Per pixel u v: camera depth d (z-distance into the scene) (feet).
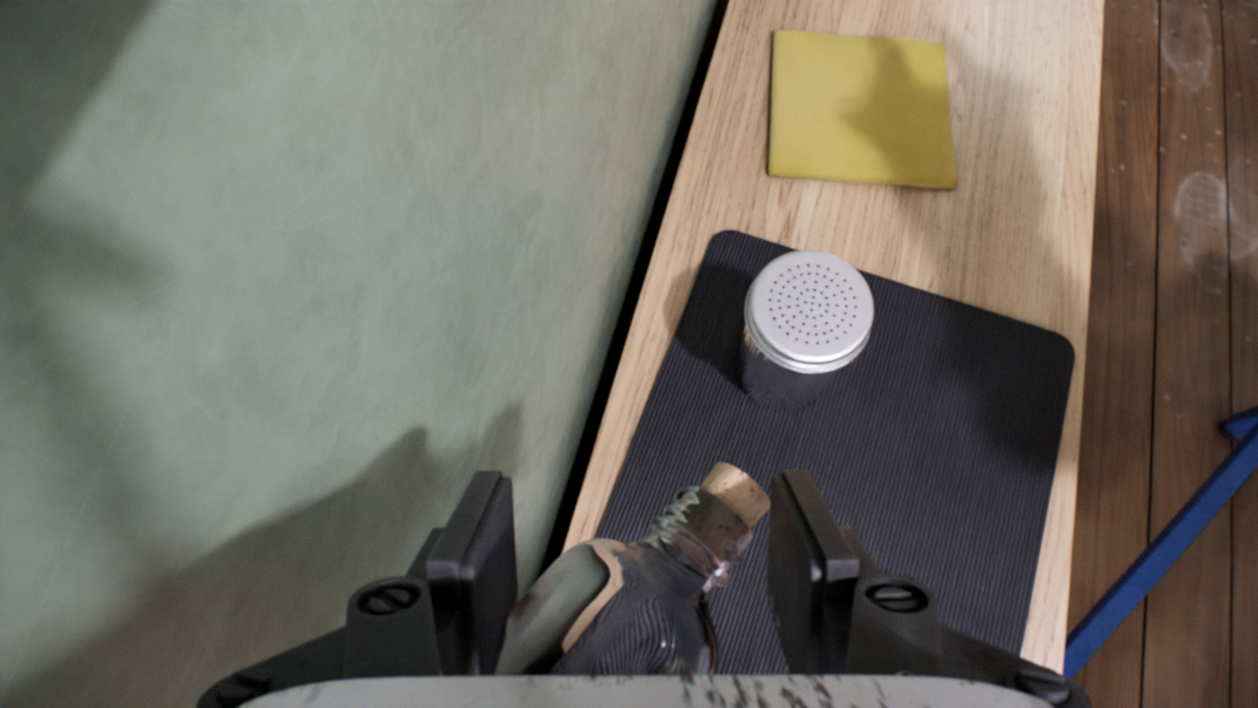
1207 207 4.297
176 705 0.466
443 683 0.262
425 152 0.622
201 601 0.467
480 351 0.892
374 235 0.572
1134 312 4.068
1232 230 4.238
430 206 0.657
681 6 1.674
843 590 0.376
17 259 0.291
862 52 2.034
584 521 1.610
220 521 0.467
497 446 1.071
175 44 0.342
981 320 1.742
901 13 2.104
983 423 1.652
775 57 2.028
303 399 0.530
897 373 1.700
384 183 0.567
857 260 1.822
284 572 0.561
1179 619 3.488
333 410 0.576
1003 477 1.608
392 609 0.348
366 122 0.521
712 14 2.250
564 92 0.965
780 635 0.465
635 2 1.227
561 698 0.251
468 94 0.676
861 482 1.612
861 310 1.364
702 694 0.253
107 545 0.376
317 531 0.598
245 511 0.492
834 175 1.886
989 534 1.565
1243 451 3.333
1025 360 1.703
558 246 1.132
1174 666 3.414
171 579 0.433
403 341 0.672
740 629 1.510
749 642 1.501
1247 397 3.875
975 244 1.830
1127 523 3.658
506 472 1.160
